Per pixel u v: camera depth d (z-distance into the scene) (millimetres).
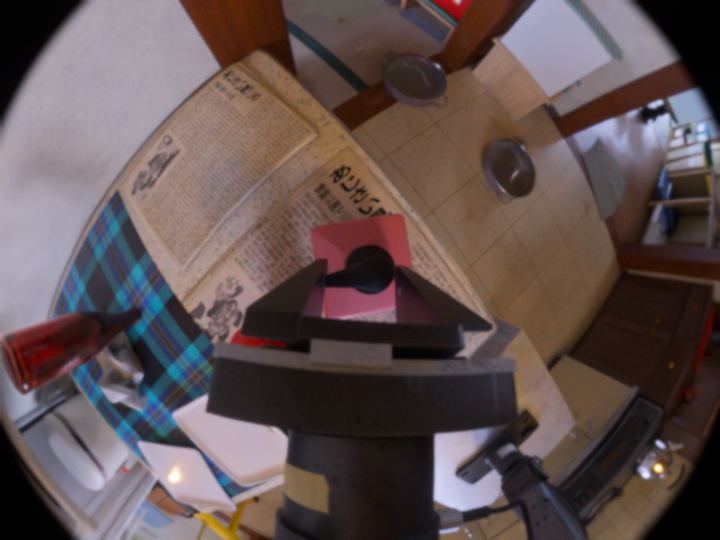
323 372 69
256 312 78
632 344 809
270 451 338
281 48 316
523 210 1076
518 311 1125
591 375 853
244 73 281
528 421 365
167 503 1007
